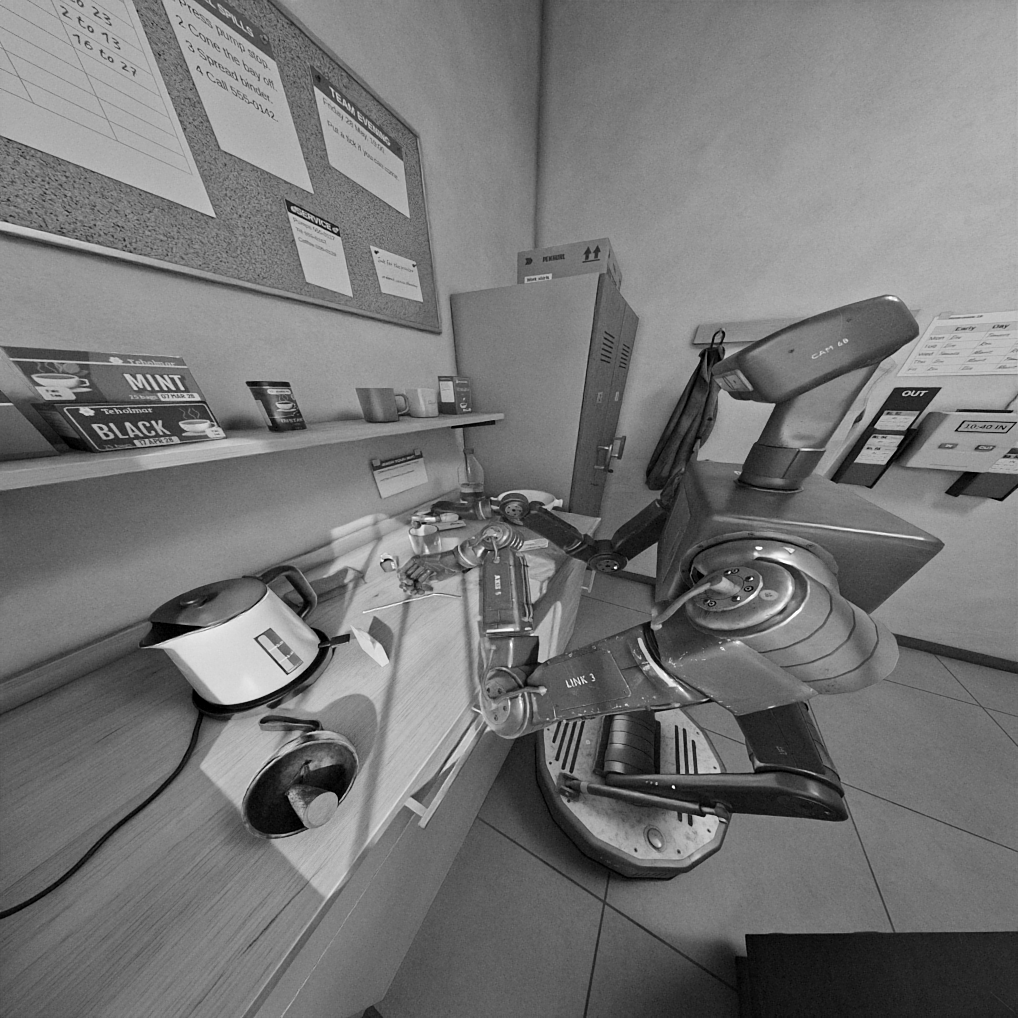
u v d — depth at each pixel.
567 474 1.107
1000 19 0.687
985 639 1.325
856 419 1.060
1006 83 0.720
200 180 0.458
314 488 0.757
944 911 0.724
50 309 0.391
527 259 0.954
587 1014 0.603
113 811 0.337
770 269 1.030
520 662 0.400
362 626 0.603
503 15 0.835
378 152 0.655
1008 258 0.835
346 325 0.712
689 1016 0.601
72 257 0.394
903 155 0.821
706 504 0.313
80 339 0.416
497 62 0.861
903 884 0.764
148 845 0.312
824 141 0.861
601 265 0.896
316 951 0.325
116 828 0.322
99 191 0.392
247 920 0.269
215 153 0.464
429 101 0.729
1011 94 0.724
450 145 0.809
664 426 1.425
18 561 0.424
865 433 1.128
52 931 0.263
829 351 0.235
